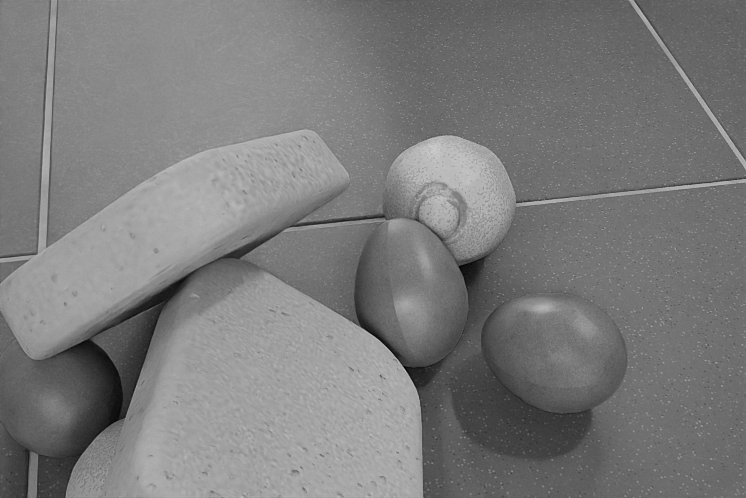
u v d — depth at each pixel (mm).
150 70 800
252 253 660
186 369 448
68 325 465
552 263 658
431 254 570
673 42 840
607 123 762
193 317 478
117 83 787
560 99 782
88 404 515
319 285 641
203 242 447
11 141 737
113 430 484
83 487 466
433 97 781
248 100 775
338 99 777
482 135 749
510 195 619
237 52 819
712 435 565
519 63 815
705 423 571
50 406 510
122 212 449
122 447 427
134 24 846
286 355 497
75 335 471
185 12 860
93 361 527
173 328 473
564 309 544
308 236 672
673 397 584
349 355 529
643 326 621
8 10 860
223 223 451
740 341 614
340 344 532
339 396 498
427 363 577
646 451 557
